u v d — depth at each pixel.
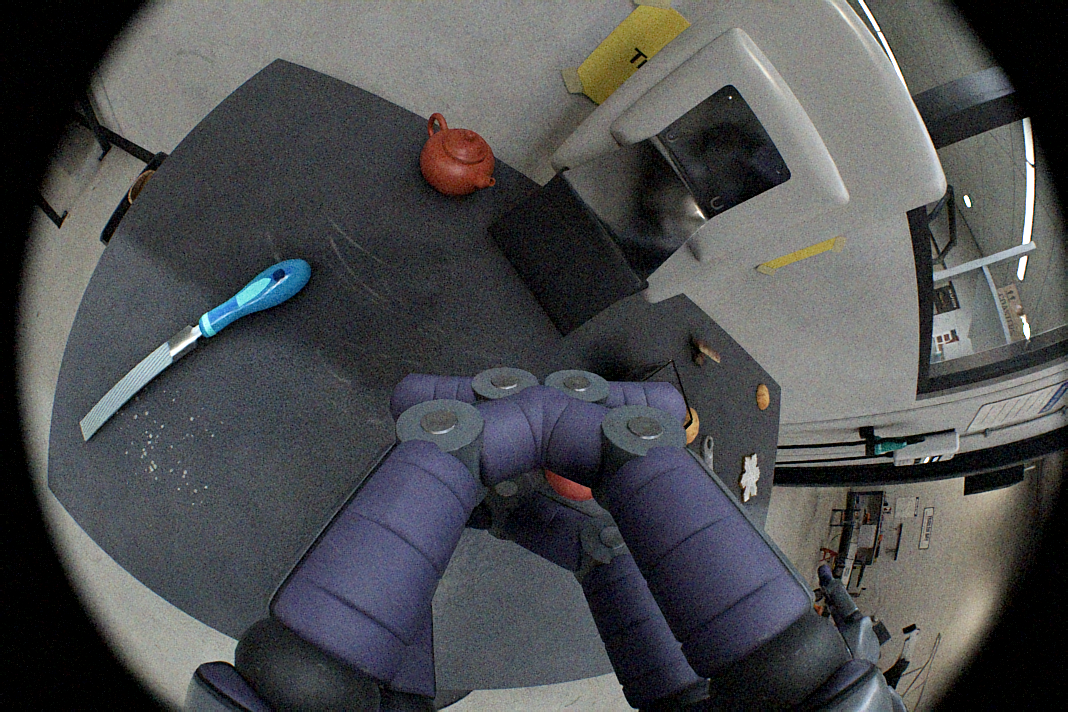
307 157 0.245
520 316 0.347
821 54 0.092
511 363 0.331
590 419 0.077
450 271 0.314
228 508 0.162
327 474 0.221
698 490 0.054
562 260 0.294
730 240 0.215
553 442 0.077
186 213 0.166
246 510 0.172
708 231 0.222
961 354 0.455
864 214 0.136
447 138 0.267
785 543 2.298
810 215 0.163
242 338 0.199
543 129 0.366
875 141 0.102
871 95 0.085
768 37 0.107
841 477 1.517
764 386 0.616
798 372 0.712
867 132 0.103
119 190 0.353
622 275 0.259
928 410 0.588
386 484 0.051
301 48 0.245
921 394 0.568
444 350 0.297
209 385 0.175
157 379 0.141
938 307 3.841
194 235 0.173
